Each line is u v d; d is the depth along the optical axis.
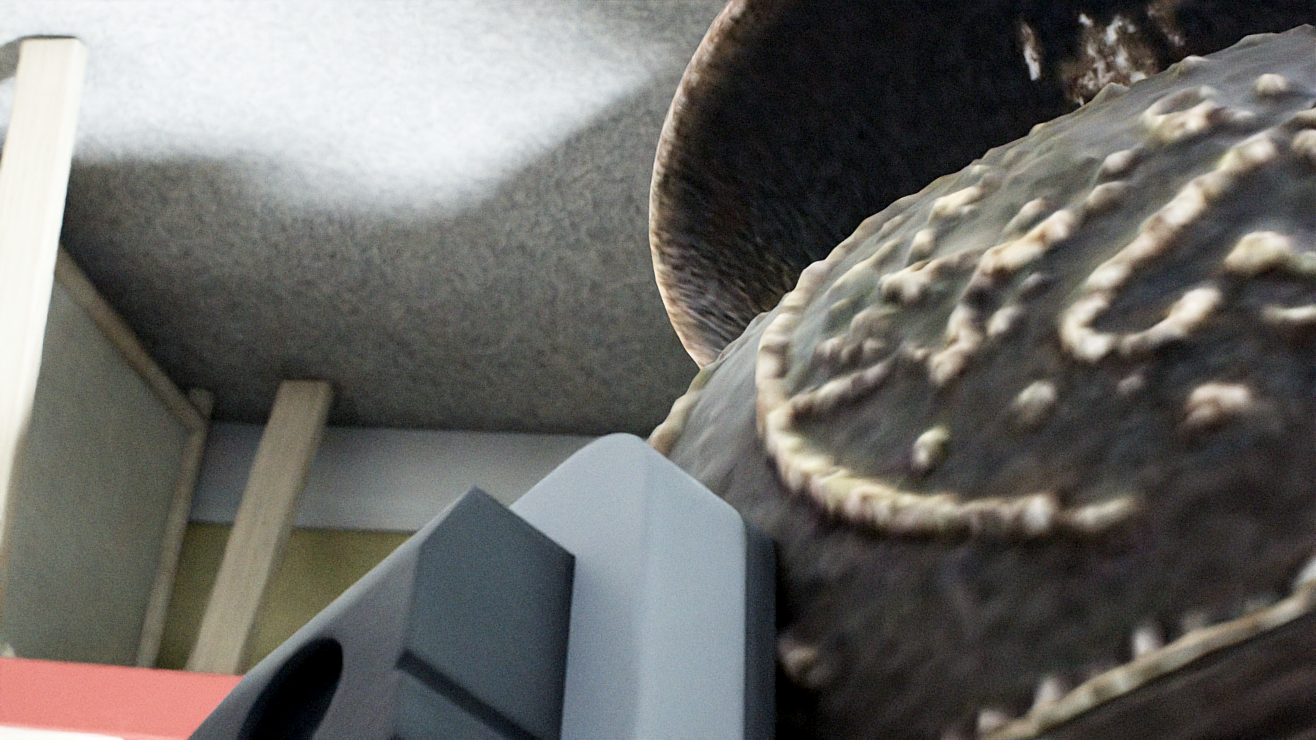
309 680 0.104
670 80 1.684
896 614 0.102
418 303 2.006
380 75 1.728
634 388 2.080
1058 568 0.099
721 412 0.123
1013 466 0.103
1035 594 0.098
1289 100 0.114
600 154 1.776
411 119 1.771
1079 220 0.113
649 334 1.996
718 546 0.106
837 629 0.104
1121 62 0.152
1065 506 0.100
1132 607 0.095
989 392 0.107
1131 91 0.125
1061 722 0.093
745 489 0.115
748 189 0.167
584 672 0.100
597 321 1.990
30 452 1.930
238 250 1.972
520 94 1.724
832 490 0.108
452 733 0.095
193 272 2.015
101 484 2.037
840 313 0.119
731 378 0.126
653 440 0.127
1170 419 0.100
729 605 0.104
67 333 1.980
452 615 0.099
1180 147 0.114
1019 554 0.100
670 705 0.098
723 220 0.170
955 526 0.103
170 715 1.487
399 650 0.096
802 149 0.163
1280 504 0.095
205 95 1.781
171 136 1.836
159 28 1.714
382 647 0.097
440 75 1.717
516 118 1.751
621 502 0.106
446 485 2.180
